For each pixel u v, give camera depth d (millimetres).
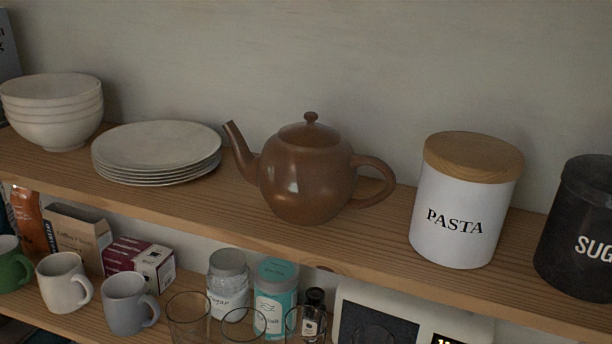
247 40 746
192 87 821
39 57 914
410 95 694
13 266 920
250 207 667
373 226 642
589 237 499
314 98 750
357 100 726
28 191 977
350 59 701
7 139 821
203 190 702
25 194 977
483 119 673
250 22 730
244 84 783
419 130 713
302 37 712
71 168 740
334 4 674
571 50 597
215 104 820
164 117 872
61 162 756
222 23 748
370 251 591
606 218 482
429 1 629
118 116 911
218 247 975
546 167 672
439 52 653
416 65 672
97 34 842
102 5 811
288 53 731
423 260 580
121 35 825
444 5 625
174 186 708
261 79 767
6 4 883
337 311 803
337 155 586
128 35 820
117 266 951
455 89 668
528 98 640
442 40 645
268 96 777
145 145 762
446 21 633
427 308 747
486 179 504
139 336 860
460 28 630
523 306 517
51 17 860
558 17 586
